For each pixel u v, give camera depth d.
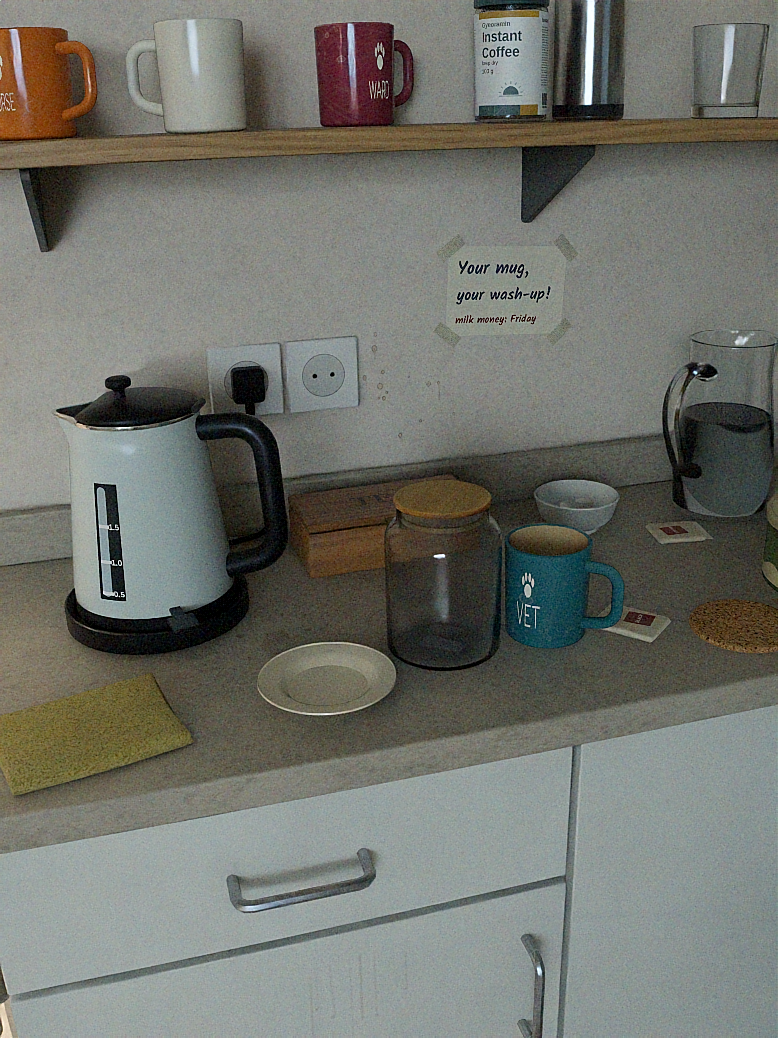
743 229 1.270
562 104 1.069
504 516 1.238
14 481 1.135
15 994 0.815
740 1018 1.069
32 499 1.148
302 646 0.919
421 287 1.184
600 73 1.042
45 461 1.137
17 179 1.027
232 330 1.142
